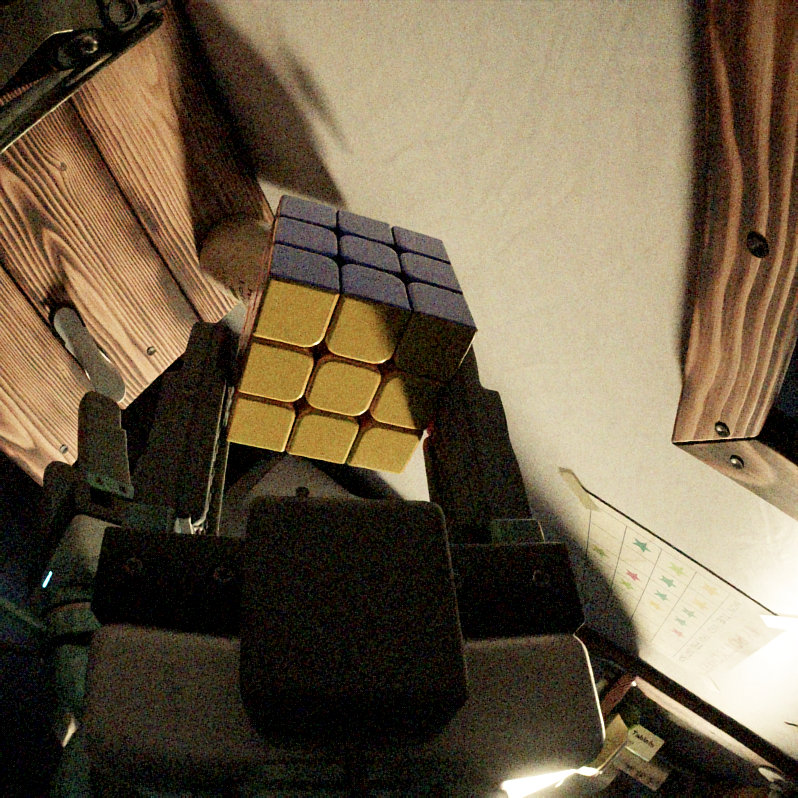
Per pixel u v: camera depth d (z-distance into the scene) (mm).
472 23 211
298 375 159
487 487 143
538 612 110
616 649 737
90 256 397
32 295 371
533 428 456
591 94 201
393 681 75
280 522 90
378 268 163
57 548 254
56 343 405
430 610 84
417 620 82
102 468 290
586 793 1334
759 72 126
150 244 434
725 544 360
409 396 168
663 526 411
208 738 80
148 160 394
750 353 211
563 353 353
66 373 424
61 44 295
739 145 151
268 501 92
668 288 250
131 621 95
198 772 77
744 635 426
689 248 224
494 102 242
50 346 402
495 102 241
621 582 550
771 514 299
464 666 79
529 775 88
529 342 372
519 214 290
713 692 591
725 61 132
